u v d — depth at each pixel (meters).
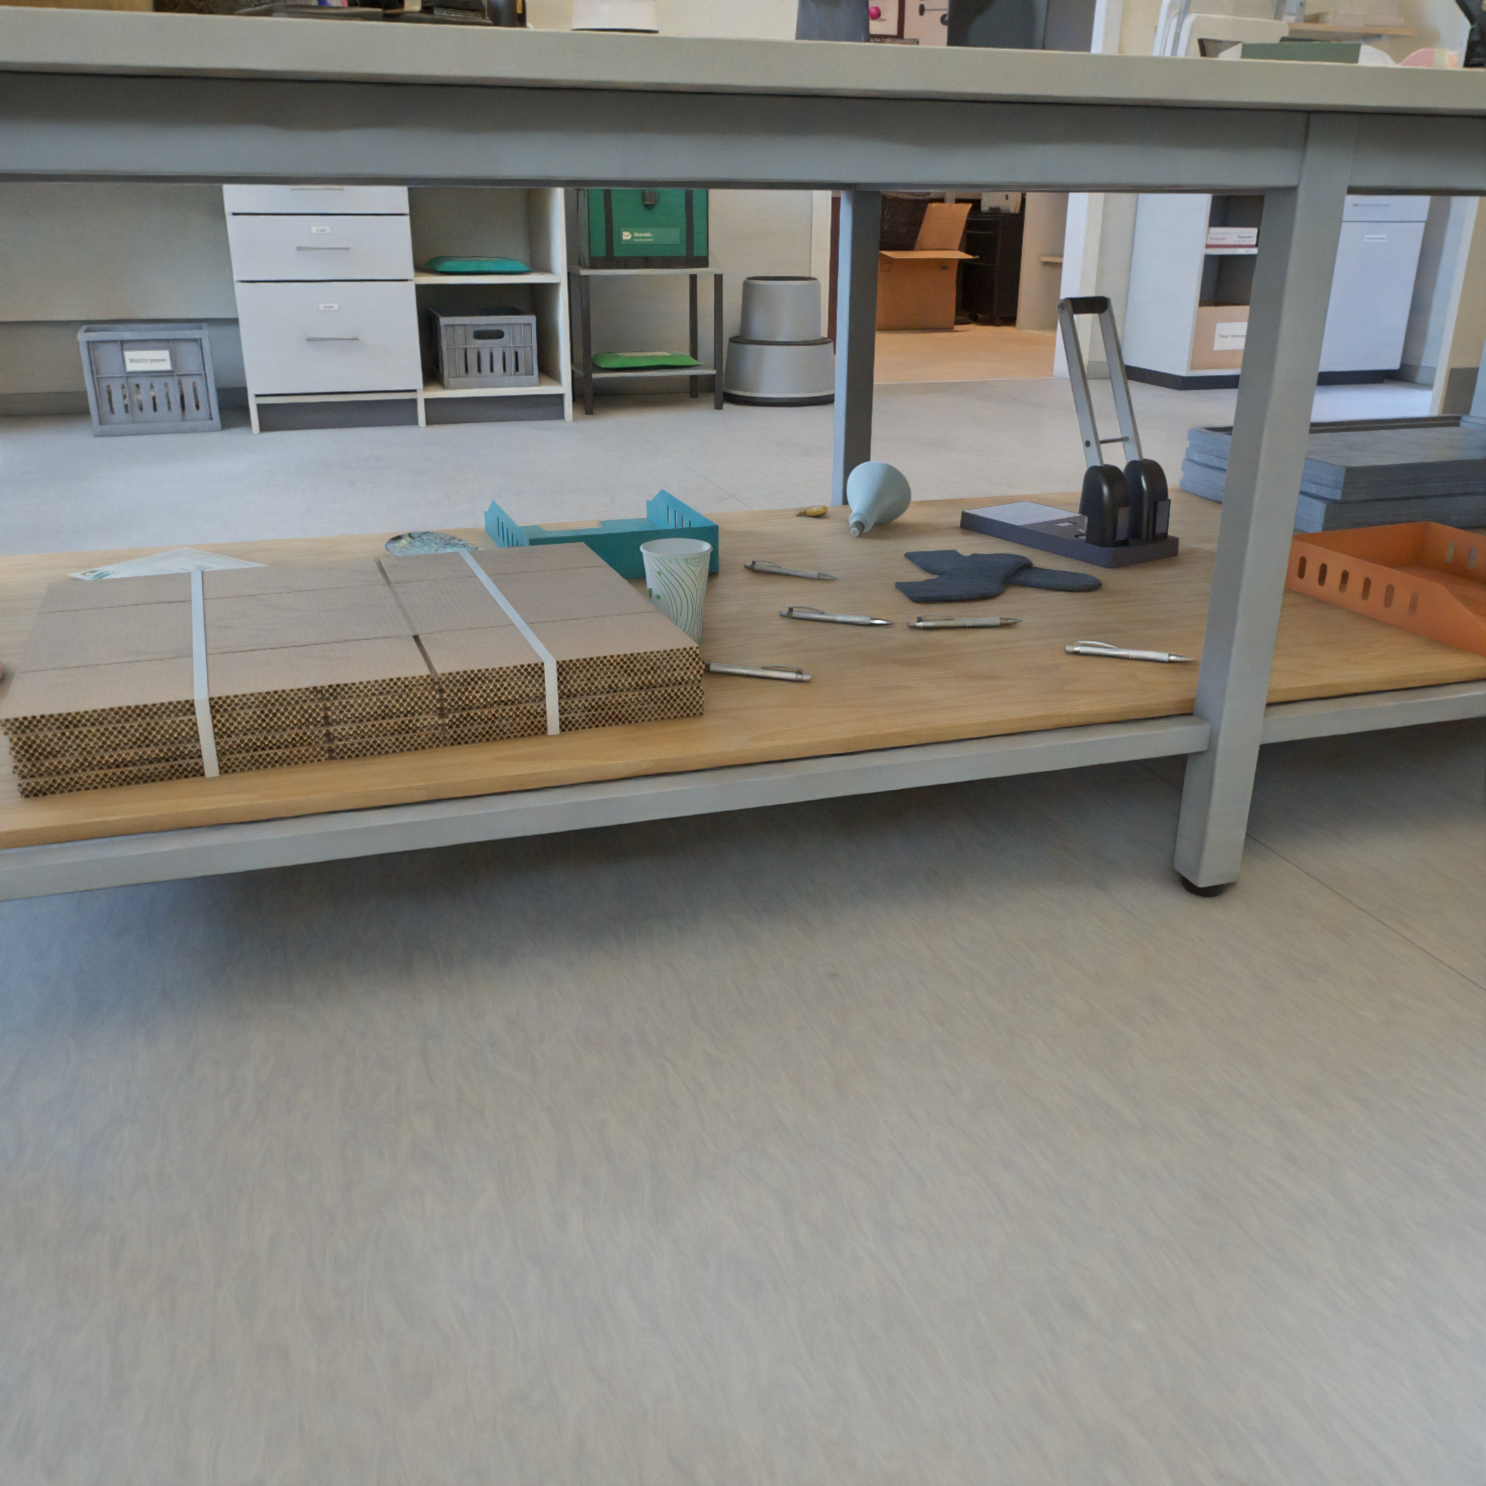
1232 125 1.140
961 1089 1.126
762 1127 1.078
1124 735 1.348
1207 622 1.362
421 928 1.367
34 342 4.453
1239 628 1.321
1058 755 1.330
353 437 4.144
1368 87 1.094
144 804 1.132
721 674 1.452
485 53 0.895
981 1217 0.984
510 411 4.451
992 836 1.575
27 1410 0.822
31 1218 0.976
